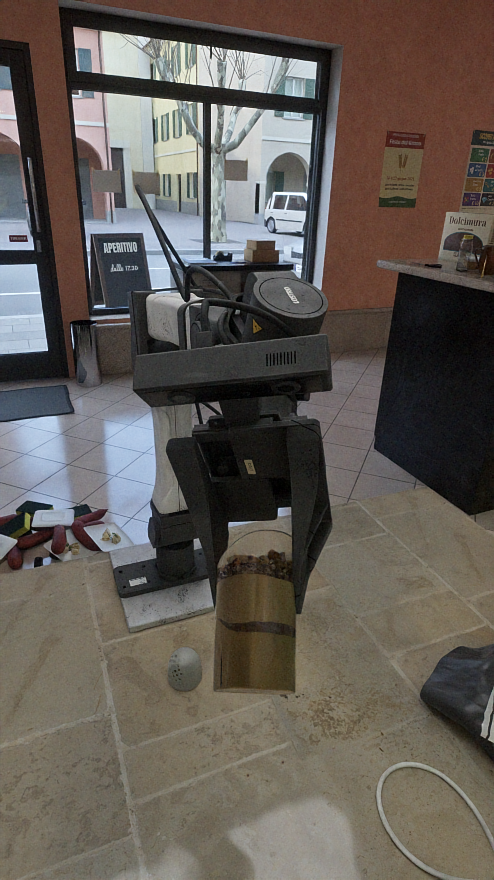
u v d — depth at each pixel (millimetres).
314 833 539
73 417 3466
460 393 2480
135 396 3855
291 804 564
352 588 879
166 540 785
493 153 4924
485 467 2433
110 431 3286
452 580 906
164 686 693
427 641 779
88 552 2174
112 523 2318
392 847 530
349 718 660
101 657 733
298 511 343
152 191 4049
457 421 2523
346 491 2713
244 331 401
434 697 661
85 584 866
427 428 2723
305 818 552
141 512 2473
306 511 342
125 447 3089
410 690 700
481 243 2567
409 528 1045
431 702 663
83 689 685
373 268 4916
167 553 828
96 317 4168
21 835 529
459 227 2684
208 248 4384
